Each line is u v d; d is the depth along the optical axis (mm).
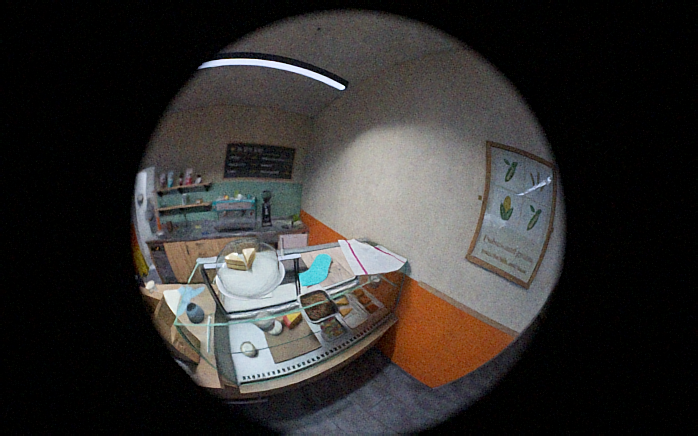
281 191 2109
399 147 746
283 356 393
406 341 726
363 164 1038
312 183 1923
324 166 1592
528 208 170
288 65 268
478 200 413
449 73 238
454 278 523
